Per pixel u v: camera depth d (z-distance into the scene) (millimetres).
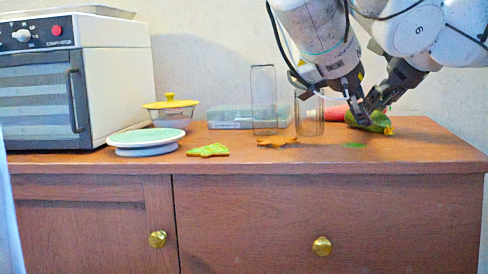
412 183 692
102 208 818
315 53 698
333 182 717
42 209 845
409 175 691
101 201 815
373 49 873
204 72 1211
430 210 695
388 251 722
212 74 1208
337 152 760
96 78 872
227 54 1189
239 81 1198
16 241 311
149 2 1201
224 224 768
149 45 1145
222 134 995
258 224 756
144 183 782
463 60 593
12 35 805
